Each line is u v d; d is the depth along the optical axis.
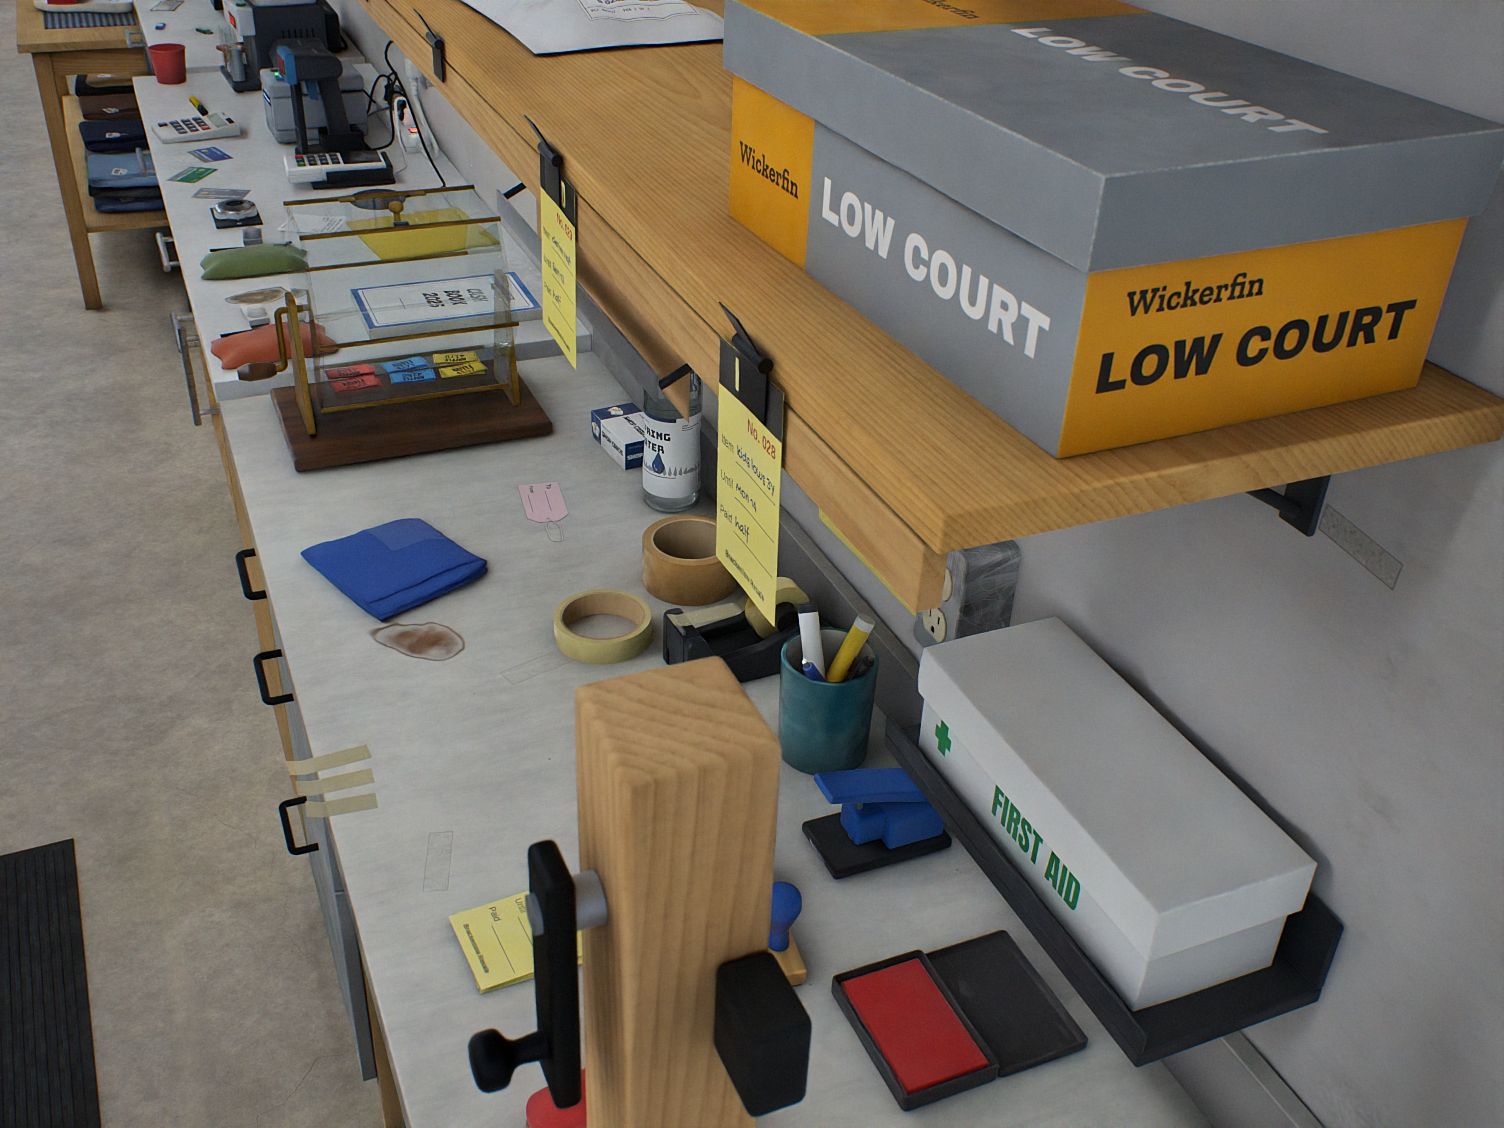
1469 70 0.648
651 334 1.268
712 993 0.422
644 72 1.107
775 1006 0.402
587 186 0.891
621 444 1.659
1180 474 0.589
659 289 0.800
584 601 1.405
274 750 2.600
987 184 0.586
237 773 2.544
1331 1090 0.856
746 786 0.384
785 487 1.463
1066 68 0.659
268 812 2.463
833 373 0.653
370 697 1.293
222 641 2.876
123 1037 2.058
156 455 3.513
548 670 1.337
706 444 1.603
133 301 4.313
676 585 1.426
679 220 0.821
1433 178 0.594
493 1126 0.923
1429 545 0.717
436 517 1.564
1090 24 0.743
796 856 1.142
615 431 1.676
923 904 1.103
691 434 1.549
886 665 1.276
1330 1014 0.845
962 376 0.640
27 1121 1.931
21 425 3.618
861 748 1.226
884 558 0.600
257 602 2.360
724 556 0.772
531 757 1.232
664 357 1.247
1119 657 0.978
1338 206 0.578
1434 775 0.740
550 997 0.414
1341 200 0.578
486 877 1.110
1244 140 0.567
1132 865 0.798
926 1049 0.970
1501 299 0.654
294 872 2.346
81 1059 2.020
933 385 0.646
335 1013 2.108
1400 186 0.588
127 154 4.408
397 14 1.339
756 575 0.734
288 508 1.568
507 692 1.307
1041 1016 1.012
